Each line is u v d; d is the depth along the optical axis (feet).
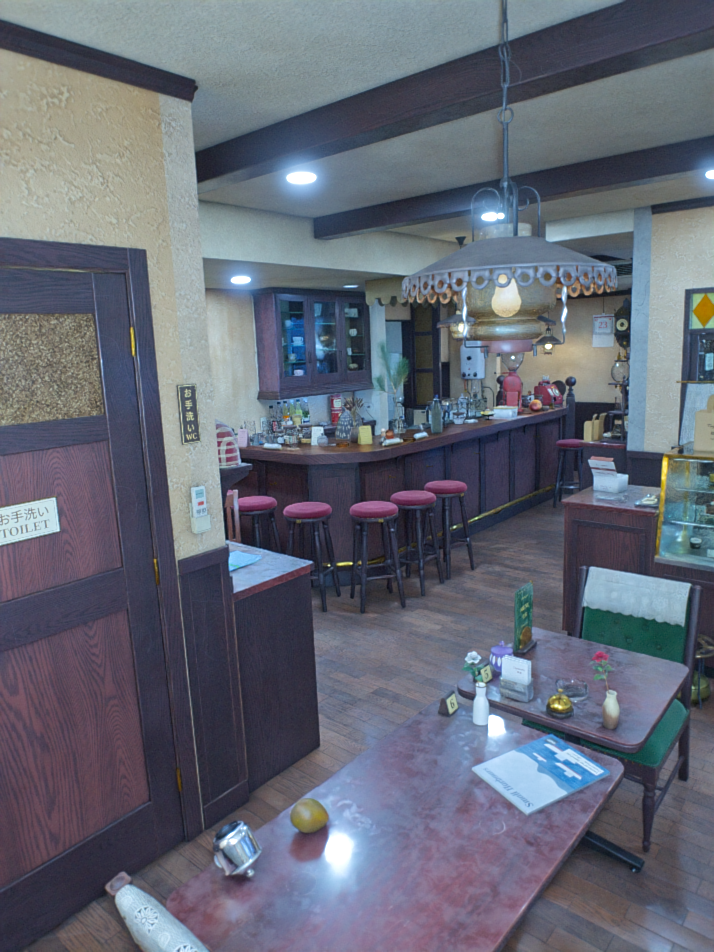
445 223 16.165
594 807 5.240
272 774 9.082
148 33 5.902
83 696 6.808
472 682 7.278
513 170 11.316
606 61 5.872
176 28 5.836
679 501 12.288
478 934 4.144
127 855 7.334
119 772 7.208
